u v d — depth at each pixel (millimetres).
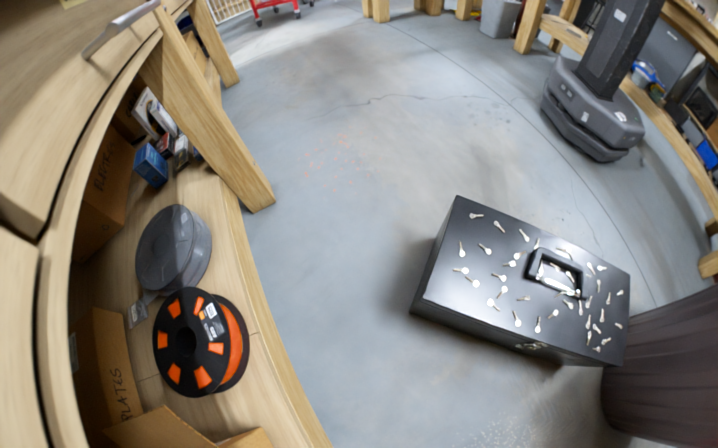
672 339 232
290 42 1305
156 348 322
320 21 1453
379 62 1071
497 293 383
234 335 368
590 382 442
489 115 863
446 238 431
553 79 695
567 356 363
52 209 55
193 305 353
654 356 268
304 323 603
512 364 511
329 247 682
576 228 639
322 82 1023
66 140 61
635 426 248
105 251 501
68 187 65
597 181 706
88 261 495
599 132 616
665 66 697
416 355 551
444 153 788
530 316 359
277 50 1268
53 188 52
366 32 1269
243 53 1339
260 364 371
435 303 388
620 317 322
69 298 444
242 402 342
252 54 1300
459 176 746
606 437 344
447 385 512
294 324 603
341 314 606
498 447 422
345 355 564
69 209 65
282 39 1354
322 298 627
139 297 434
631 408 280
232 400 344
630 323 434
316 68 1092
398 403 506
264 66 1181
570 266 369
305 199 753
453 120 855
